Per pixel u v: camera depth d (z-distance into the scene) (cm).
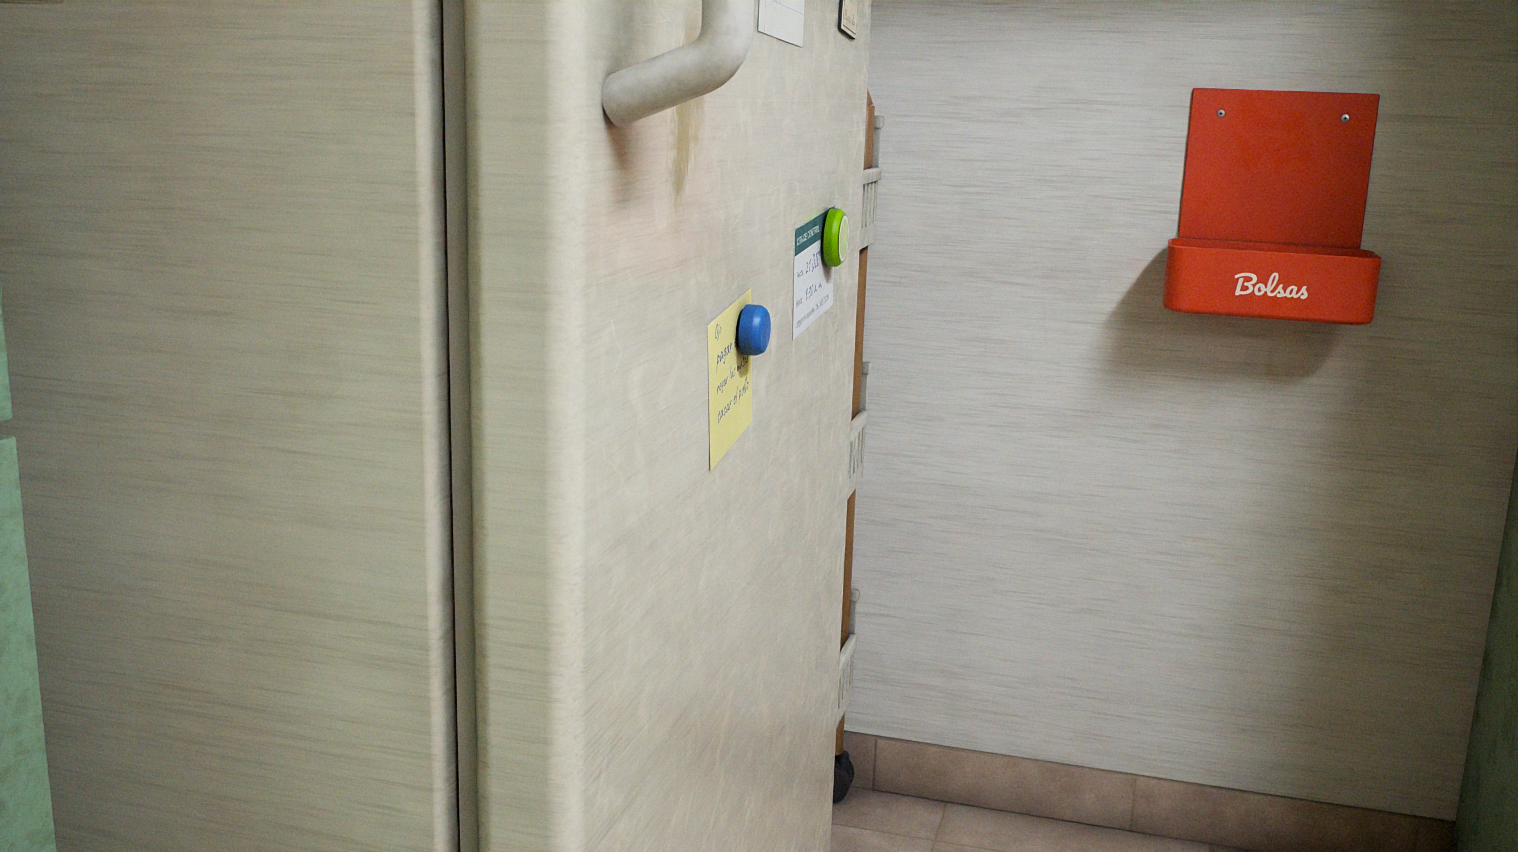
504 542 61.4
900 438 160.4
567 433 59.8
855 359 154.9
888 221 155.3
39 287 65.1
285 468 63.6
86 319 64.8
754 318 80.9
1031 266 152.2
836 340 108.5
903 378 158.7
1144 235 148.3
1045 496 157.3
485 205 58.1
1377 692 152.1
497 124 57.2
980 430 157.7
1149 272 149.0
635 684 70.1
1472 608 147.5
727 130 76.2
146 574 67.1
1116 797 161.9
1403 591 149.1
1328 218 142.6
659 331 68.6
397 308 60.3
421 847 66.2
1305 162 142.0
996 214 152.0
